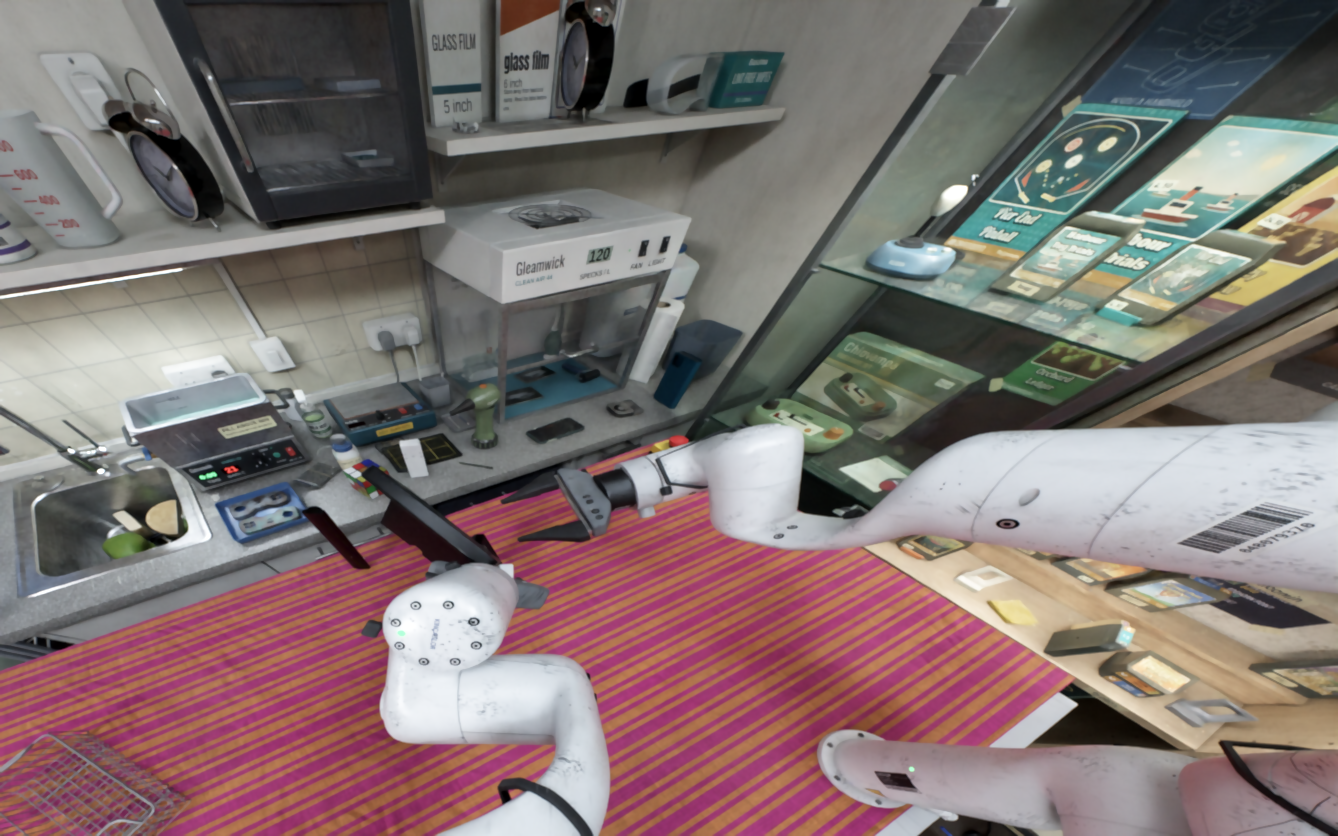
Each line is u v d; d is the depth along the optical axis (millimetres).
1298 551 141
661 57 768
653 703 592
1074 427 737
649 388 1129
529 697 216
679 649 641
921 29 638
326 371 1035
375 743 563
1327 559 137
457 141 616
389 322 959
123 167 609
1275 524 142
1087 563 771
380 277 893
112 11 499
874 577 719
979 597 834
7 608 727
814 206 855
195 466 817
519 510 820
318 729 574
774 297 1010
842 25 695
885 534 266
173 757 554
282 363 945
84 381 827
